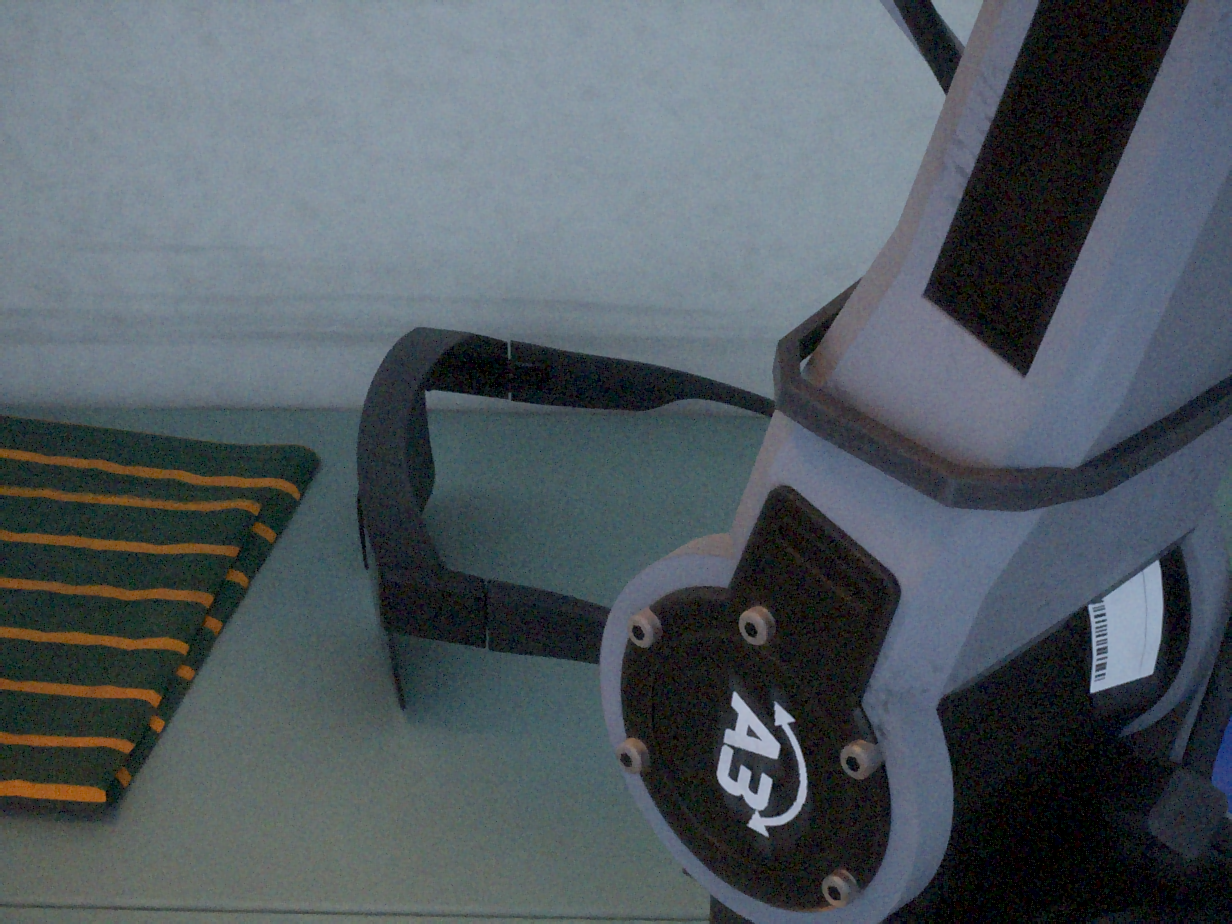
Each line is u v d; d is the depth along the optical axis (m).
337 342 0.845
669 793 0.493
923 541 0.441
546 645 0.698
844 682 0.456
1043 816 0.508
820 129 0.813
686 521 0.793
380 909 0.660
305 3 0.800
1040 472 0.435
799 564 0.454
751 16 0.798
